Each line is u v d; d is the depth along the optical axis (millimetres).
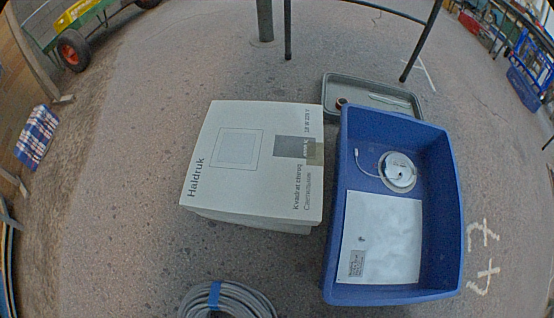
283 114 402
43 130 551
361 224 415
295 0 1028
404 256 373
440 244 339
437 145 426
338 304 252
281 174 345
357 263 377
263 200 325
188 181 343
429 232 395
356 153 493
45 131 569
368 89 609
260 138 378
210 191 334
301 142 372
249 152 365
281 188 333
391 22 922
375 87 599
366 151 501
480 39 1108
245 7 982
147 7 1266
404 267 361
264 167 351
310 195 327
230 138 380
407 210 421
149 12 1240
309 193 328
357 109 423
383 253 381
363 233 405
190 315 271
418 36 864
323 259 385
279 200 325
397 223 409
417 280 342
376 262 374
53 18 703
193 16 993
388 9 397
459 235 283
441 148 407
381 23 895
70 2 815
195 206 322
